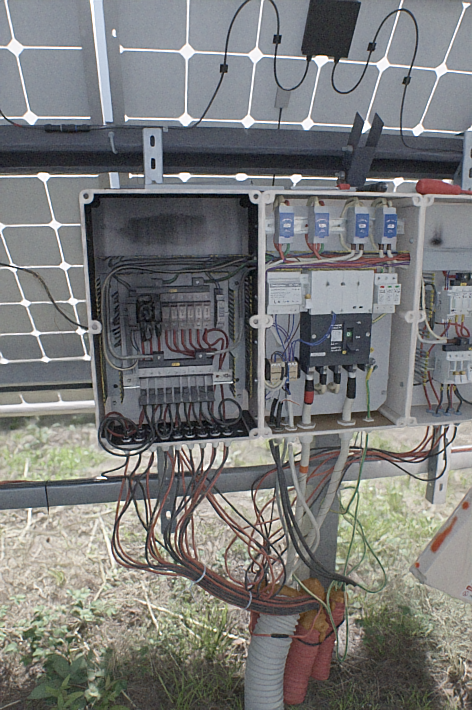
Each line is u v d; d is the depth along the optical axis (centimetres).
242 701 129.9
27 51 98.0
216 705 127.9
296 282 99.5
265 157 120.5
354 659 143.4
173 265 106.1
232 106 114.0
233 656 144.7
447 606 159.8
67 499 124.8
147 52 101.8
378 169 122.5
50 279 150.0
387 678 136.2
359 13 100.5
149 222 103.3
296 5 97.9
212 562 186.8
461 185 119.2
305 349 104.9
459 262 108.6
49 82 103.8
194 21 98.0
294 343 109.1
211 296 109.2
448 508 223.9
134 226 103.0
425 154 116.3
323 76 110.8
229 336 110.7
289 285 99.4
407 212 105.9
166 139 107.4
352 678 134.0
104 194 94.4
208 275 108.0
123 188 96.4
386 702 128.3
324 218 98.5
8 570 180.2
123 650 137.7
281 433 107.4
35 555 189.1
